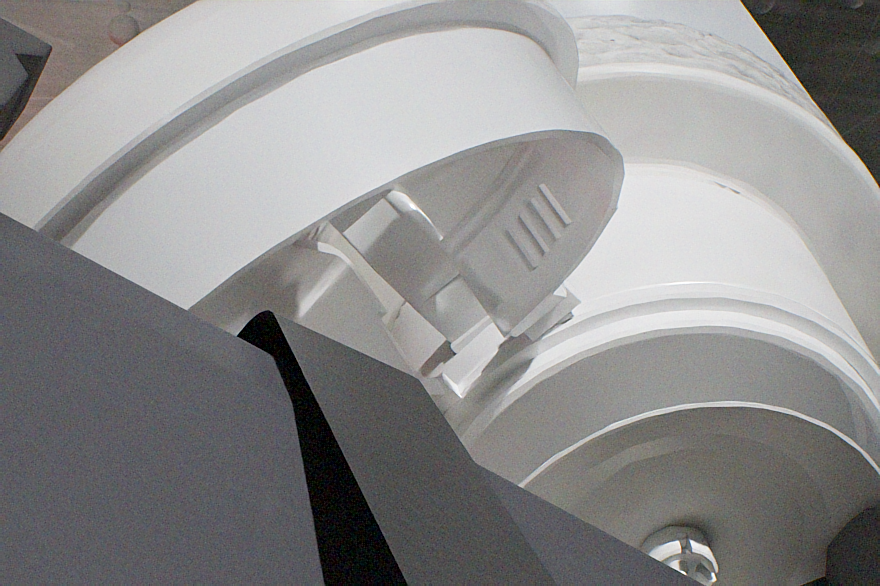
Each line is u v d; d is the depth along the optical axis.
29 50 0.106
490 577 0.051
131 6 0.221
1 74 0.101
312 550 0.056
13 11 0.221
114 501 0.052
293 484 0.059
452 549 0.051
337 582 0.055
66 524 0.050
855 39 0.228
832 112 0.235
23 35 0.108
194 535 0.053
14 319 0.058
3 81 0.100
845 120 0.236
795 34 0.228
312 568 0.055
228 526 0.054
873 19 0.227
